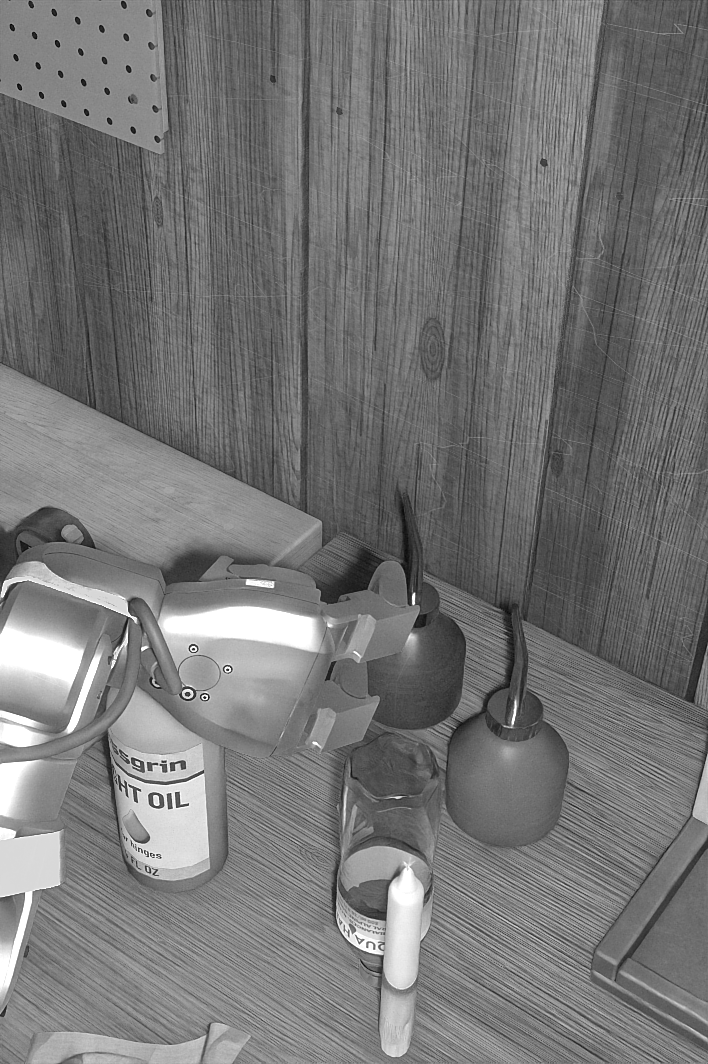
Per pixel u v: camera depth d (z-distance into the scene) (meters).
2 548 1.340
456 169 1.089
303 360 1.293
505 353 1.152
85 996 1.006
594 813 1.132
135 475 1.421
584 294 1.076
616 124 0.990
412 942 0.896
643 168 0.995
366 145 1.127
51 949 1.032
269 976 1.020
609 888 1.081
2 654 0.660
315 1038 0.987
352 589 1.310
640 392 1.092
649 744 1.185
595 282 1.065
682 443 1.093
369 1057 0.977
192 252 1.299
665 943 1.031
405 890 0.870
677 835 1.118
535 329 1.122
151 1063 0.969
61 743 0.661
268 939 1.042
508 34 1.006
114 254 1.362
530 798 1.070
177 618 0.715
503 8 0.998
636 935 1.010
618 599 1.212
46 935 1.040
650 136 0.980
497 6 1.000
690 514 1.123
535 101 1.020
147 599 0.713
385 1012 0.946
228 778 1.149
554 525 1.212
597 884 1.084
